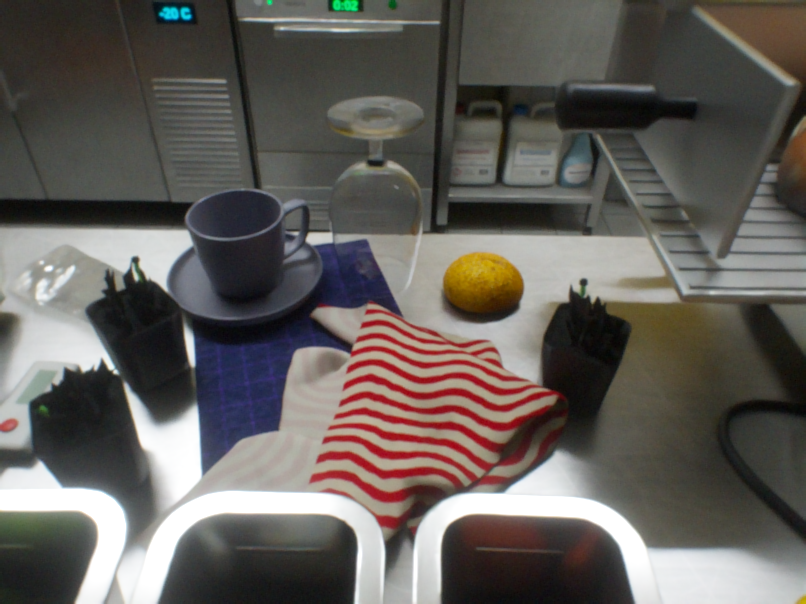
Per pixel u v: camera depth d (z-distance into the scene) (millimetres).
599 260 630
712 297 358
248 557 317
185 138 1993
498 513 298
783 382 504
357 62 1811
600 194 2125
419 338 503
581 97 386
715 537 398
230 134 1982
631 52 478
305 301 544
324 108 1900
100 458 383
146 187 2103
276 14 1726
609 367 429
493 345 523
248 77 1839
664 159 443
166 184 2108
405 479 388
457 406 454
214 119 1950
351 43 1776
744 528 403
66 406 375
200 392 479
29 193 2118
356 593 267
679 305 577
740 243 398
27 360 508
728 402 486
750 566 384
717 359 523
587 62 1821
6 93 1832
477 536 308
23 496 300
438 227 2223
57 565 322
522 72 1840
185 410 471
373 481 394
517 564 321
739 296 358
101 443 375
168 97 1907
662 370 512
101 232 653
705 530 402
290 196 2104
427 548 284
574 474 433
